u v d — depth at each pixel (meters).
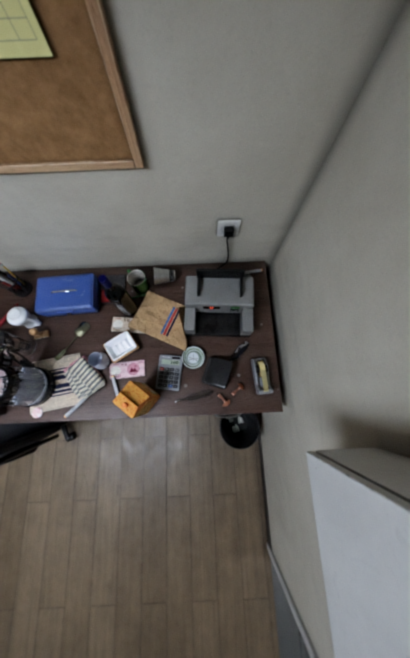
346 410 0.597
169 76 0.464
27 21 0.373
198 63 0.448
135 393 0.783
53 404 0.975
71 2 0.363
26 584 1.416
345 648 0.375
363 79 0.481
